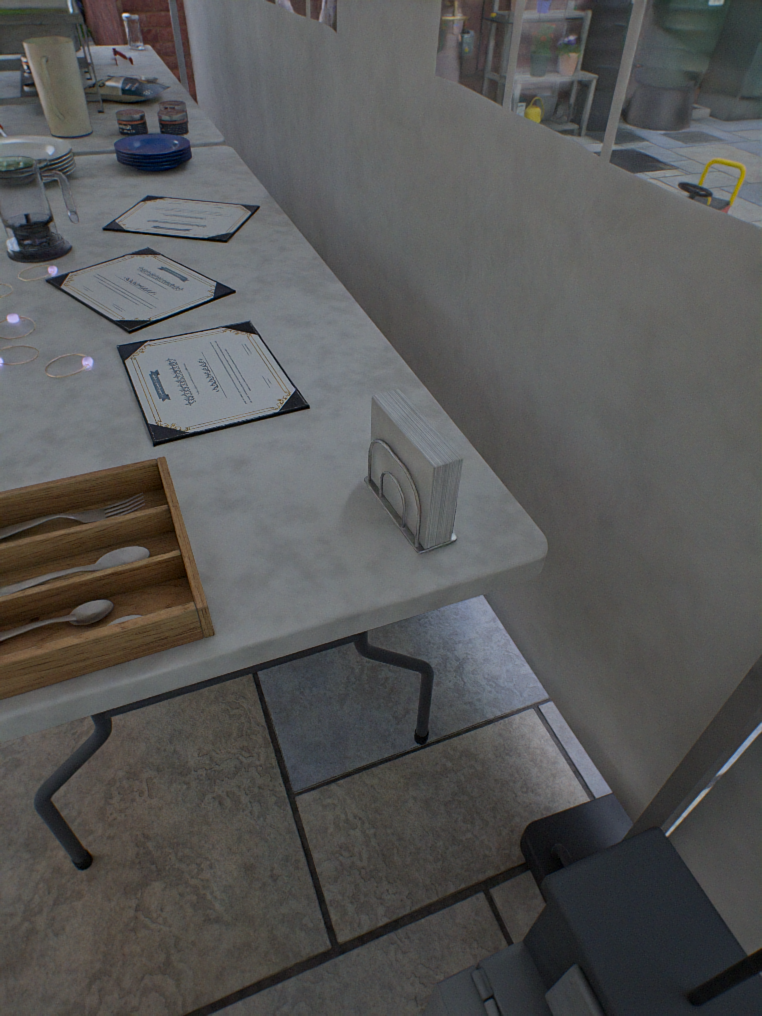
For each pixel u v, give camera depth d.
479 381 1.310
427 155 1.289
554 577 1.188
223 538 0.766
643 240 0.797
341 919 1.140
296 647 0.693
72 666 0.613
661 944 0.435
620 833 1.196
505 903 1.165
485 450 1.349
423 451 0.691
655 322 0.817
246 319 1.162
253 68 2.342
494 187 1.100
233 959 1.093
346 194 1.719
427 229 1.368
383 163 1.456
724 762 0.835
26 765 1.324
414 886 1.181
